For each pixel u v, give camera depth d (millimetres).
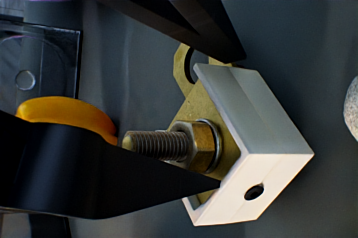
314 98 184
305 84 188
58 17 398
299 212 188
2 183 106
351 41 172
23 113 272
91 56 344
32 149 109
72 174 108
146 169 136
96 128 290
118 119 309
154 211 272
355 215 168
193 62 247
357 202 168
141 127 286
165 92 266
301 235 187
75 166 109
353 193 169
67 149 109
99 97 332
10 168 108
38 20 436
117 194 127
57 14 400
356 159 169
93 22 344
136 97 292
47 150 108
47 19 418
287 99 195
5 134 108
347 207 171
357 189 168
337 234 174
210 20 166
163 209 264
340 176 174
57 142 108
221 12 169
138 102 290
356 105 147
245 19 216
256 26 211
